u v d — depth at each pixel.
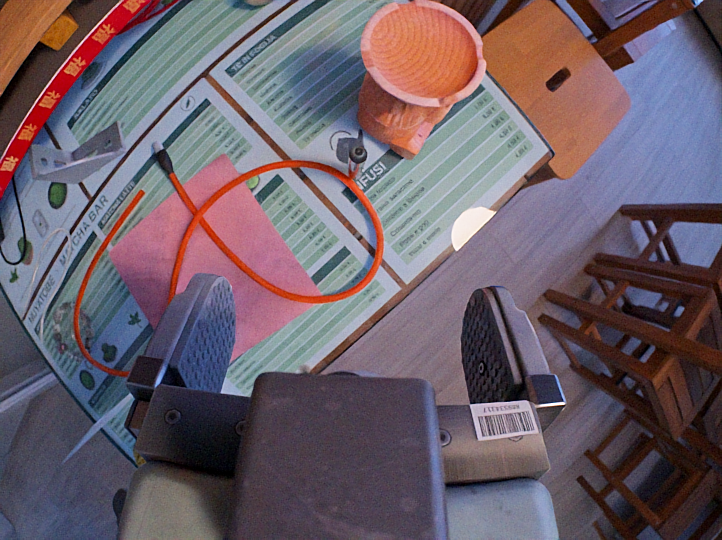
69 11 0.170
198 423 0.074
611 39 0.598
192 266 0.339
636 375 0.825
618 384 1.194
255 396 0.058
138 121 0.325
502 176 0.348
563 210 1.412
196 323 0.109
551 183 1.396
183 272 0.340
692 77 1.335
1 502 1.556
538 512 0.059
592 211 1.418
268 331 0.350
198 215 0.320
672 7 0.370
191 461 0.067
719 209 0.798
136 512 0.054
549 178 0.714
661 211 1.127
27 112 0.180
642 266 1.106
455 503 0.062
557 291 1.377
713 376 0.760
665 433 0.827
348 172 0.310
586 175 1.396
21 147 0.198
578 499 1.637
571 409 1.539
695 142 1.390
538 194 1.400
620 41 0.578
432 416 0.057
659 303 1.494
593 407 1.547
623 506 1.689
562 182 1.397
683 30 1.289
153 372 0.089
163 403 0.077
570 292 1.460
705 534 0.942
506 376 0.102
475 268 1.428
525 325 0.113
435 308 1.443
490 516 0.060
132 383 0.086
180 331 0.104
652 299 1.488
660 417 0.816
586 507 1.655
